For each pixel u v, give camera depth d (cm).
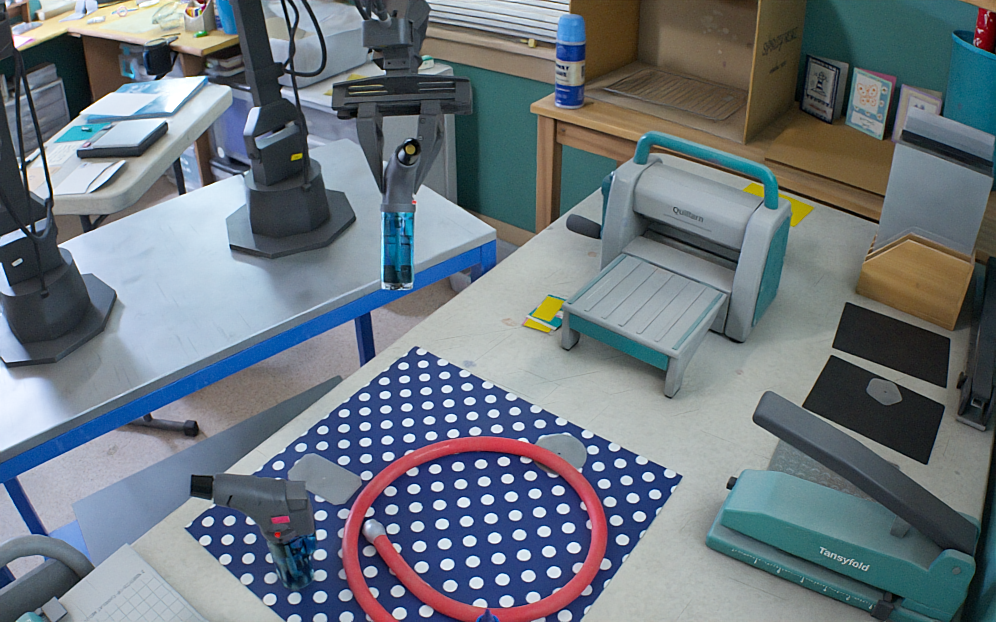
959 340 94.3
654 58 190.4
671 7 180.2
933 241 95.4
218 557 66.9
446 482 76.2
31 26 279.9
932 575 54.6
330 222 112.4
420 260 105.0
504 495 74.8
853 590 60.4
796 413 60.4
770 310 100.9
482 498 74.4
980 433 78.7
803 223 121.8
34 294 84.3
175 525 69.9
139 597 60.4
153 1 284.3
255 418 144.1
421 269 105.5
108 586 60.9
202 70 233.5
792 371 90.1
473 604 63.9
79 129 171.2
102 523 119.1
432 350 94.3
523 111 230.8
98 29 256.1
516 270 109.3
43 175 148.3
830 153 143.7
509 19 219.8
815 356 92.4
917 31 147.2
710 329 97.5
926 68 149.8
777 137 153.4
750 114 146.2
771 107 156.5
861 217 131.7
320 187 110.4
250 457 78.5
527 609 61.8
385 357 93.1
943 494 71.5
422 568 67.2
